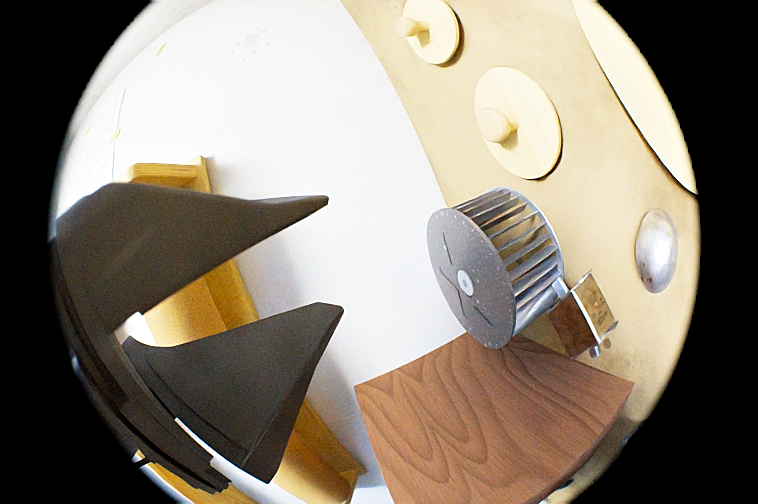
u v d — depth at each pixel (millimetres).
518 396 176
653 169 55
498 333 193
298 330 90
